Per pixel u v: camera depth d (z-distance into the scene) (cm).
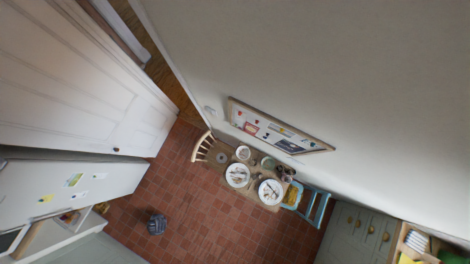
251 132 91.8
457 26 14.2
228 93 59.2
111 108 113.8
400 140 34.1
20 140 71.0
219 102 74.3
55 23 65.8
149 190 203.0
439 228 83.9
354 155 53.7
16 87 63.3
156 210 197.2
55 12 64.2
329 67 26.6
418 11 14.8
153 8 34.3
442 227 79.2
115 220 194.2
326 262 159.4
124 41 201.2
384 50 19.7
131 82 121.1
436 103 22.3
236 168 135.2
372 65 22.3
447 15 13.9
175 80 240.7
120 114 124.4
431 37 16.0
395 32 17.3
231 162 137.2
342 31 20.3
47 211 98.9
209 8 27.4
